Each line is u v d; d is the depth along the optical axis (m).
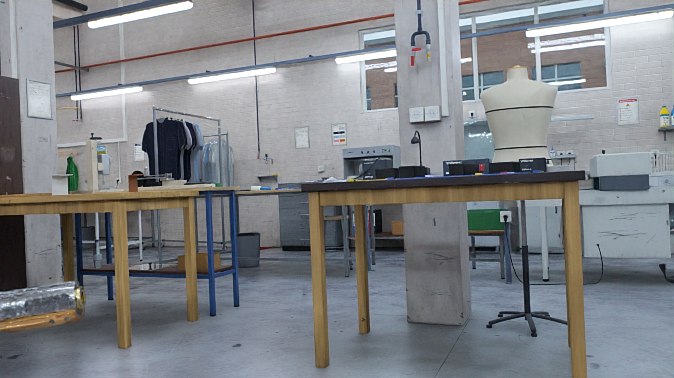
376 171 2.599
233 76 8.107
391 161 2.771
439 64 3.113
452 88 3.087
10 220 3.620
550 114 2.977
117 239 2.905
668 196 4.009
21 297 2.531
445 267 3.111
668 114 6.001
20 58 4.453
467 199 2.204
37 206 3.158
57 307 2.555
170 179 3.784
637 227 4.111
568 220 2.045
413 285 3.184
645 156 4.034
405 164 3.196
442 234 3.115
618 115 6.293
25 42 4.501
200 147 5.864
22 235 3.697
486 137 6.460
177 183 3.741
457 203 3.083
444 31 3.078
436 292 3.132
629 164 4.075
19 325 2.502
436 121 3.123
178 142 5.602
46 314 2.536
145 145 5.746
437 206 3.125
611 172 4.122
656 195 4.039
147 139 5.742
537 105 2.931
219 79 8.223
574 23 6.300
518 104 2.944
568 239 2.046
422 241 3.161
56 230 4.707
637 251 4.112
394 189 2.323
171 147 5.622
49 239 4.638
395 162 6.774
